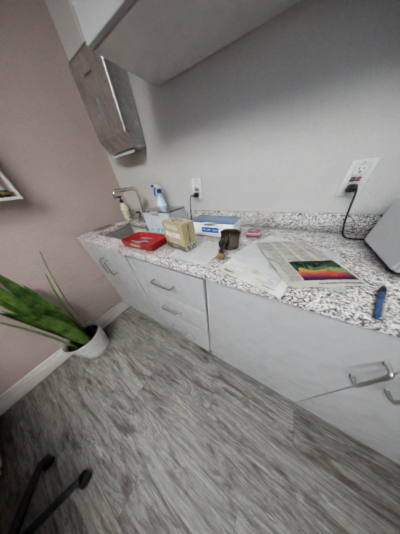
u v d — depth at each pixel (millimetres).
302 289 336
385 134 400
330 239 534
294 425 714
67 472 664
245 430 716
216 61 479
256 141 547
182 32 390
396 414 385
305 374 500
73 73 642
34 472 627
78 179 890
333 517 521
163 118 667
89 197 965
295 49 392
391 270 355
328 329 331
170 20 357
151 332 1237
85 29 378
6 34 575
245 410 776
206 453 669
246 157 593
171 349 1096
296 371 520
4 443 764
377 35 330
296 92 434
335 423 613
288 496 562
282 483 586
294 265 409
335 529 503
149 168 875
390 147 408
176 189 865
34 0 608
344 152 455
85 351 978
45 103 704
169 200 945
